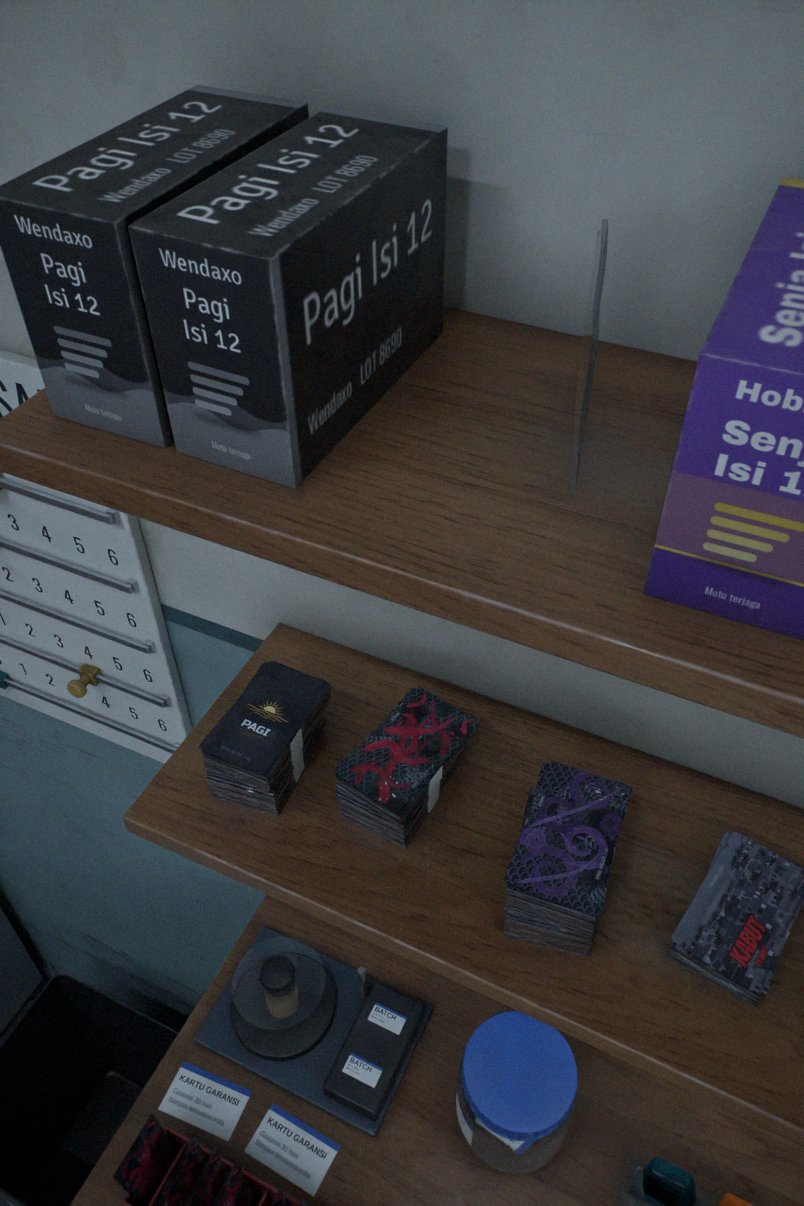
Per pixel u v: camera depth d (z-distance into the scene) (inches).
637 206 17.03
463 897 23.15
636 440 16.45
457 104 17.27
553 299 18.85
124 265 14.06
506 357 18.46
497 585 13.84
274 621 30.00
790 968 21.92
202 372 14.73
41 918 62.72
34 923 64.19
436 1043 37.18
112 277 14.30
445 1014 37.96
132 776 42.27
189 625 32.31
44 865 55.50
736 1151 34.58
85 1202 33.52
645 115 16.04
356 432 16.65
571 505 15.17
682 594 13.39
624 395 17.47
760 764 24.65
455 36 16.56
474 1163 34.27
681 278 17.50
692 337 18.12
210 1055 36.91
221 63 18.77
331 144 15.83
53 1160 63.38
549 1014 21.24
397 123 16.54
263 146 15.76
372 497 15.33
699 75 15.34
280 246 13.07
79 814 47.97
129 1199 32.53
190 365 14.75
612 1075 36.36
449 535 14.65
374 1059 35.63
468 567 14.12
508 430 16.68
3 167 22.91
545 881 20.93
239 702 24.99
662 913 22.86
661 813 24.84
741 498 12.00
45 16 19.83
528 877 21.00
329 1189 33.72
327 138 16.02
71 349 15.69
